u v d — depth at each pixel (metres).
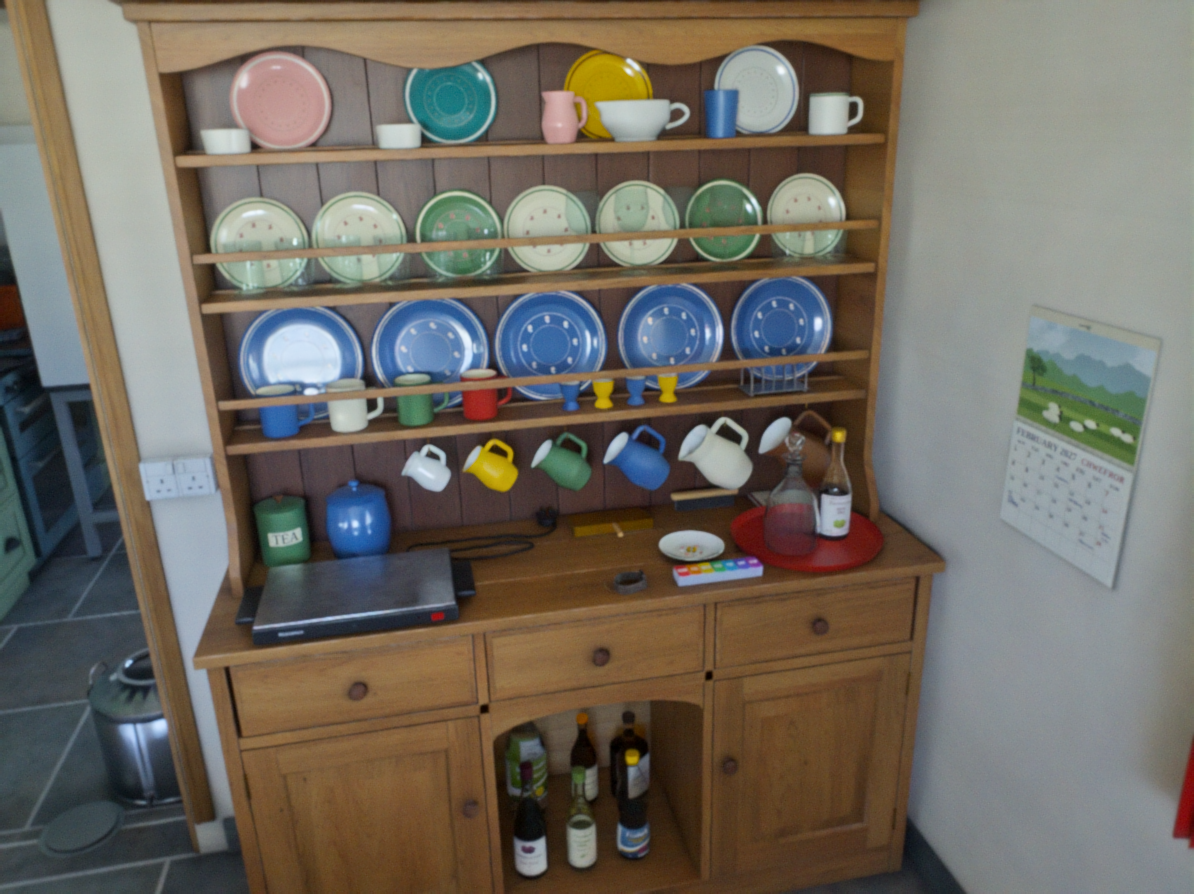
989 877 1.960
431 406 1.937
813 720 2.035
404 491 2.129
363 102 1.841
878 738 2.090
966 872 2.048
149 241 1.870
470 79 1.858
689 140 1.828
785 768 2.064
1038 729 1.749
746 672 1.952
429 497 2.147
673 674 1.920
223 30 1.588
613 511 2.242
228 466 1.853
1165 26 1.315
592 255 2.039
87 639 3.402
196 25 1.578
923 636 2.020
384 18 1.618
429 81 1.843
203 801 2.306
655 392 2.104
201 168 1.820
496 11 1.650
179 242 1.685
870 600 1.953
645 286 2.088
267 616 1.712
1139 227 1.395
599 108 1.814
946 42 1.829
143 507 2.033
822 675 1.997
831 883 2.218
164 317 1.924
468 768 1.885
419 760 1.861
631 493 2.253
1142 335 1.405
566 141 1.807
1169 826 1.450
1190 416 1.336
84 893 2.252
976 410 1.847
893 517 2.218
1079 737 1.638
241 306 1.755
